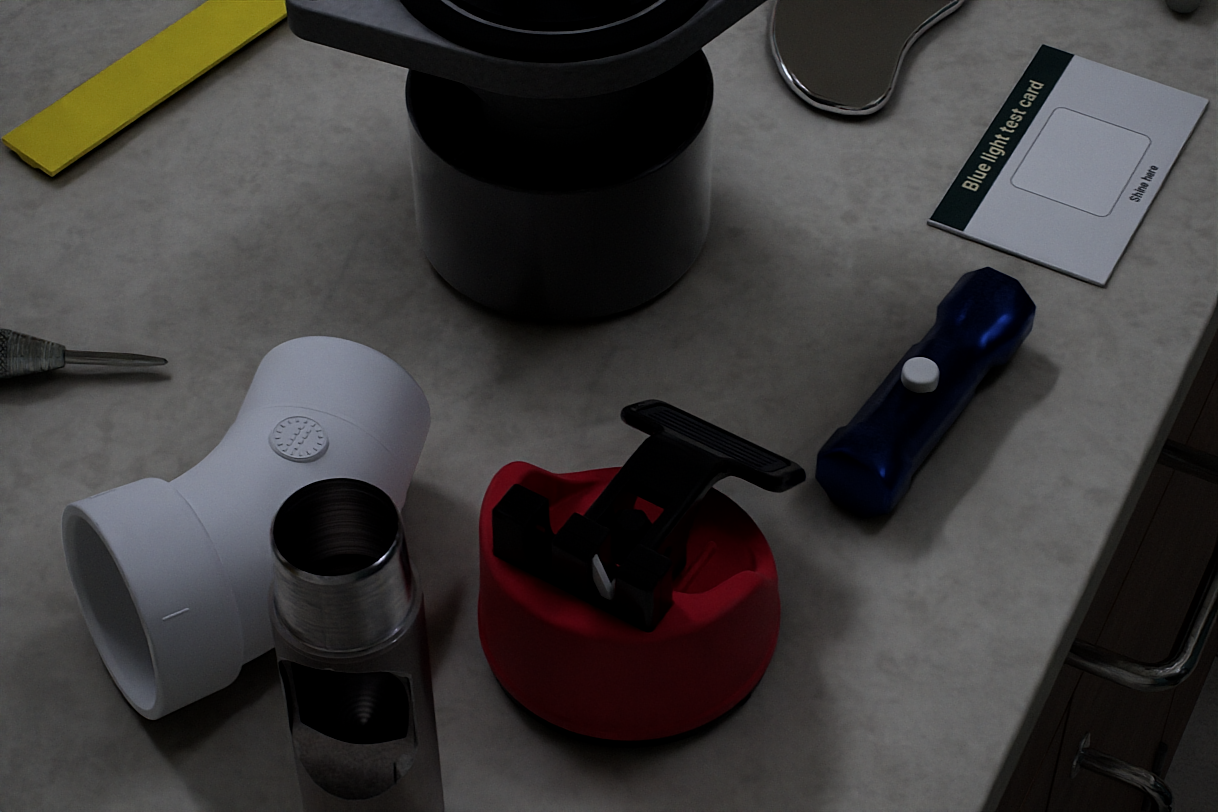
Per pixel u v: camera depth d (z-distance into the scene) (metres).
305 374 0.658
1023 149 0.782
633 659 0.613
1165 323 0.737
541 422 0.713
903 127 0.791
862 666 0.658
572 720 0.635
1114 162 0.778
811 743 0.643
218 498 0.628
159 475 0.700
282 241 0.759
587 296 0.727
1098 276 0.747
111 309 0.741
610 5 0.666
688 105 0.754
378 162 0.782
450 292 0.746
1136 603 0.997
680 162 0.709
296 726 0.560
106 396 0.719
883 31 0.812
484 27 0.661
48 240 0.760
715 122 0.793
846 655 0.660
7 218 0.766
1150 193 0.769
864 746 0.642
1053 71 0.805
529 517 0.611
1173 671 0.788
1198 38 0.818
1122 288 0.746
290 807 0.631
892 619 0.668
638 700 0.625
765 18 0.825
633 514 0.635
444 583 0.676
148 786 0.635
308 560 0.540
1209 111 0.796
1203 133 0.789
